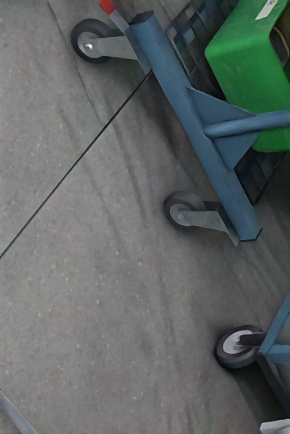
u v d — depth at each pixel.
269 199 2.715
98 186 2.182
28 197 2.016
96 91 2.202
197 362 2.407
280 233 2.745
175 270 2.369
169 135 2.393
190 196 2.293
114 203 2.219
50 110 2.085
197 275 2.434
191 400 2.377
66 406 2.050
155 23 2.037
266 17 2.110
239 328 2.474
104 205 2.192
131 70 2.302
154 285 2.304
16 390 1.946
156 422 2.270
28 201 2.015
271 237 2.708
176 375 2.340
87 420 2.095
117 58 2.266
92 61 2.148
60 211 2.084
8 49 2.004
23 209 2.003
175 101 2.110
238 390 2.532
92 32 2.098
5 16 2.003
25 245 1.999
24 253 1.995
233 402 2.511
